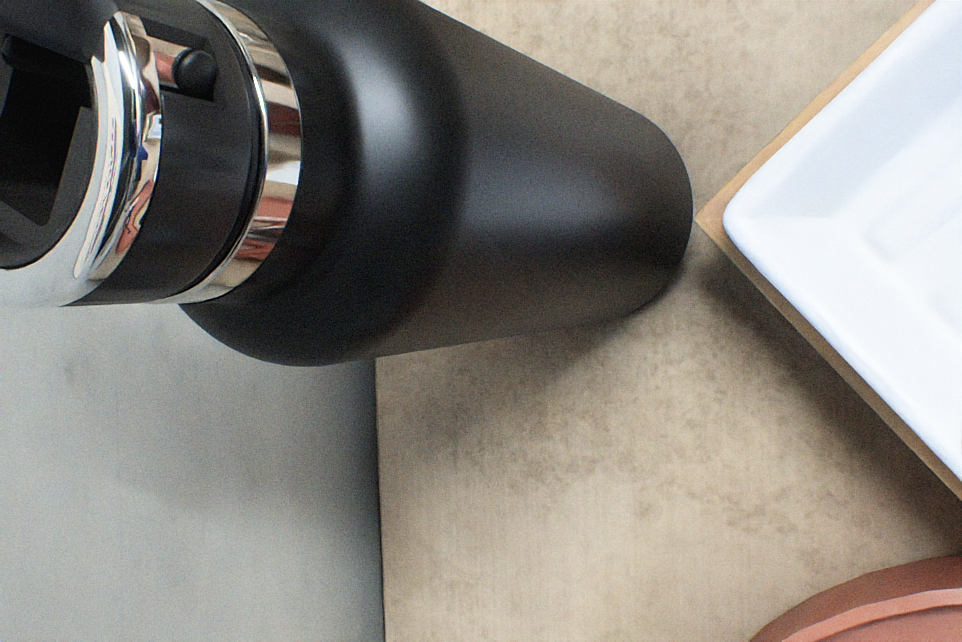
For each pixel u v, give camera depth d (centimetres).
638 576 30.1
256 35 12.7
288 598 32.1
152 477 26.6
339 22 14.2
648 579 30.0
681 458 29.2
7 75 11.8
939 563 24.8
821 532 27.2
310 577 33.3
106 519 25.2
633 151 22.7
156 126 10.4
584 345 30.6
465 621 33.5
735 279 28.0
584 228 19.6
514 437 32.1
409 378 34.1
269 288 14.2
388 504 34.9
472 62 15.5
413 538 34.4
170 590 27.2
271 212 12.6
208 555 28.7
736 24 27.6
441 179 14.1
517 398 31.9
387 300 14.6
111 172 10.3
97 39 10.5
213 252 12.2
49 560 23.6
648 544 29.9
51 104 12.4
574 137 18.9
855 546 26.8
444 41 14.9
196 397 28.2
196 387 28.2
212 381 28.9
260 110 12.1
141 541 26.3
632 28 29.1
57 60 12.6
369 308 14.7
